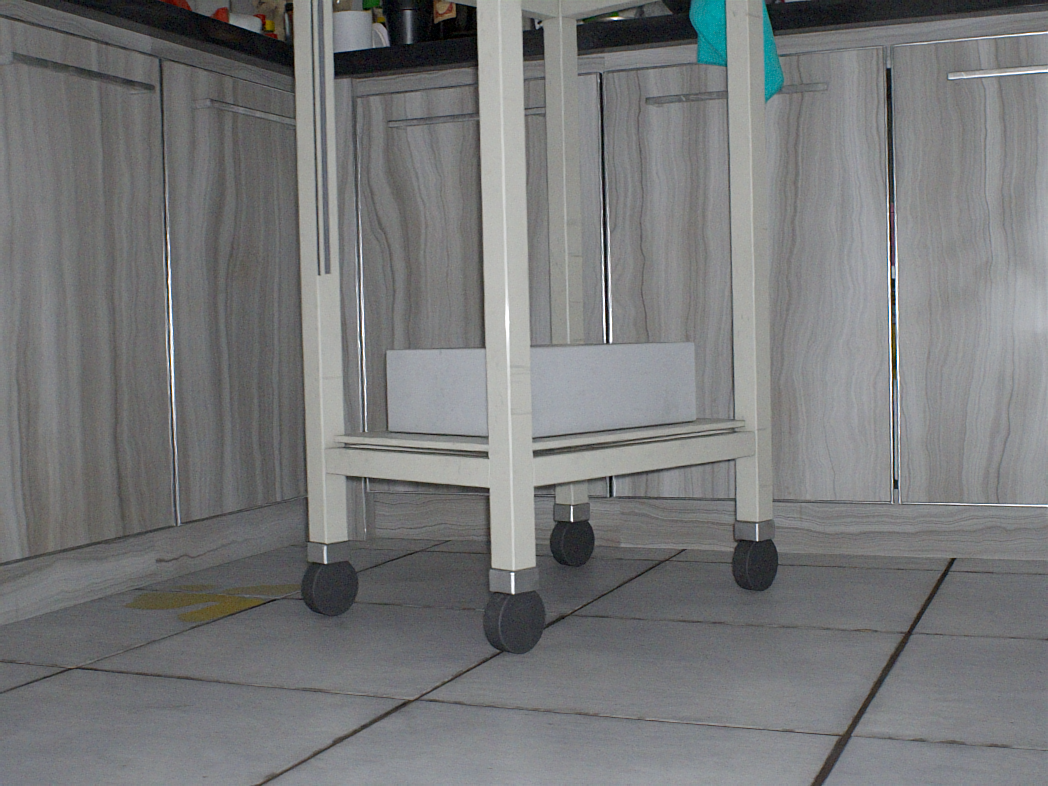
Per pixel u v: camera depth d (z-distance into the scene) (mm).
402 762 1104
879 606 1661
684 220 2071
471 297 2208
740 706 1241
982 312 1917
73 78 1738
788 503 2074
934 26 1939
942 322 1938
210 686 1359
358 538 2308
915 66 1934
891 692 1272
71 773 1089
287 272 2201
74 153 1740
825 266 1996
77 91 1745
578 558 1996
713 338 2063
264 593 1848
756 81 1744
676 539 2142
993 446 1921
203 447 1991
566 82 1958
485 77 1439
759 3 1747
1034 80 1875
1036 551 1943
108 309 1800
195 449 1973
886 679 1319
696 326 2072
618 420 1648
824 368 2004
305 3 1645
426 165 2226
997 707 1210
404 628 1611
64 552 1776
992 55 1894
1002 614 1594
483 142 1446
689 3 2085
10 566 1686
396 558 2125
